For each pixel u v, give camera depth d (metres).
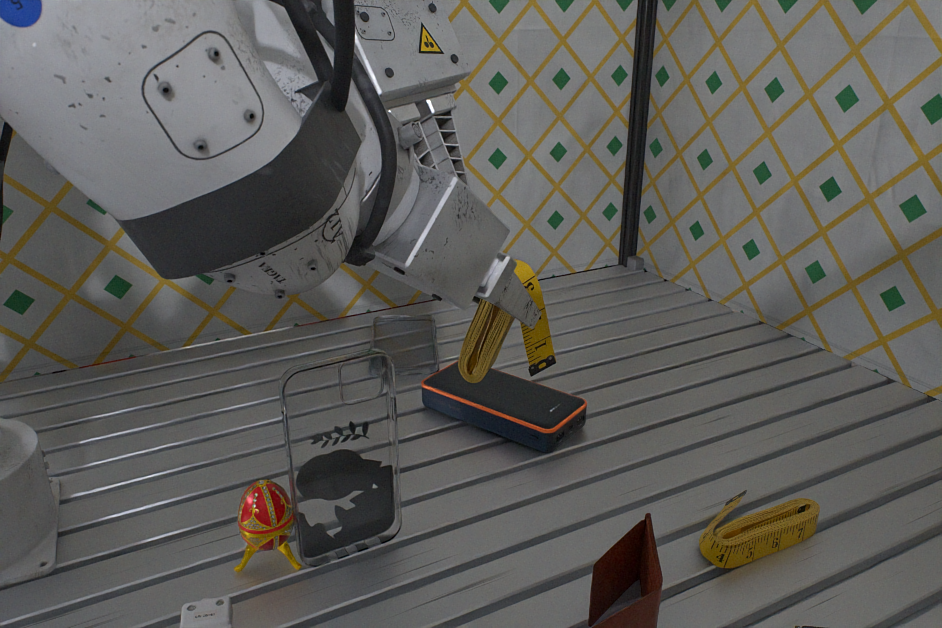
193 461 0.692
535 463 0.695
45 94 0.210
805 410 0.784
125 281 0.864
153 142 0.229
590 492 0.646
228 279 0.292
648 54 1.067
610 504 0.630
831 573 0.555
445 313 1.014
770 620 0.512
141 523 0.611
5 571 0.552
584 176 1.108
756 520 0.578
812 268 0.898
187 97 0.223
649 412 0.769
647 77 1.077
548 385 0.824
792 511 0.591
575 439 0.723
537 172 1.069
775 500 0.651
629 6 1.046
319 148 0.272
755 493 0.643
